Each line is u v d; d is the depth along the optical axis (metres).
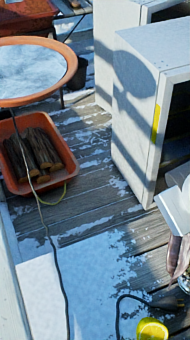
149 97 1.336
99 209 1.802
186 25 1.491
